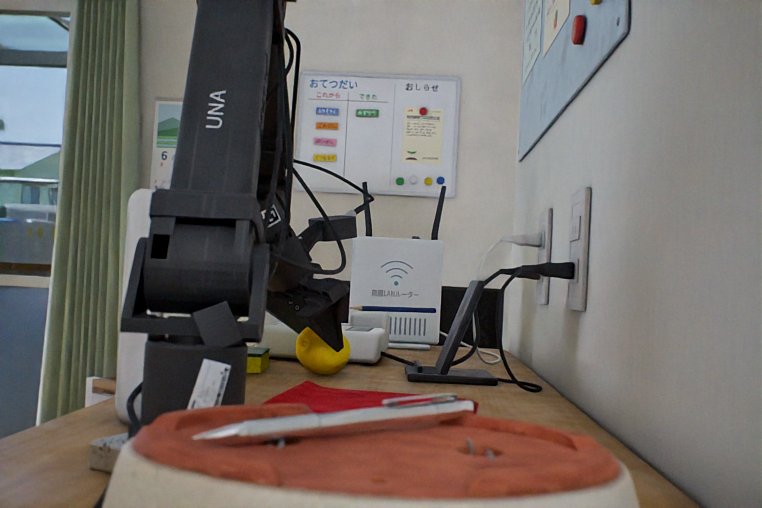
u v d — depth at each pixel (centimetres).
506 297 293.9
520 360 122.8
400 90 298.4
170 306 45.7
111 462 42.3
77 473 42.1
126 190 290.1
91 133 294.5
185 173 47.6
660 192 54.1
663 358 51.6
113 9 290.8
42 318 307.9
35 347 307.5
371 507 23.4
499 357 118.8
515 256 136.4
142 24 305.9
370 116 298.1
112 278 291.8
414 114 297.7
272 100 72.9
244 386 45.3
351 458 28.4
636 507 28.0
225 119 49.6
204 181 47.5
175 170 47.8
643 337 56.4
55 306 291.3
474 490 24.4
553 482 25.6
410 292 131.1
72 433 51.9
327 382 83.5
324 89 300.1
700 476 43.9
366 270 131.5
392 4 300.9
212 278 44.8
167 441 27.3
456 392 81.1
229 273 44.8
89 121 292.8
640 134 60.0
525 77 129.2
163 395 42.5
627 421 59.5
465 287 271.3
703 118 46.4
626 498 27.3
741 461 38.6
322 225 86.8
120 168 294.1
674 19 53.0
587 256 76.5
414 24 300.1
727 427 40.5
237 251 45.1
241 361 44.5
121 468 27.6
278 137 56.7
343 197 298.8
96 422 55.9
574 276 78.8
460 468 27.7
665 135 53.7
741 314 39.5
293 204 299.7
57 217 290.6
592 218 75.6
